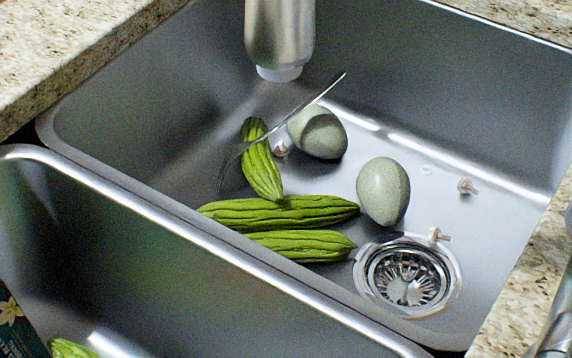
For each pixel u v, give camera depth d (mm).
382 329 578
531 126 901
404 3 901
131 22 792
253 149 914
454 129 965
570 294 436
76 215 714
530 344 530
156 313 738
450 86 931
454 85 928
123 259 712
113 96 812
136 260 700
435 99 954
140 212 653
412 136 1000
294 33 446
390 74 970
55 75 727
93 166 687
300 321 611
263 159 894
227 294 648
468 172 968
